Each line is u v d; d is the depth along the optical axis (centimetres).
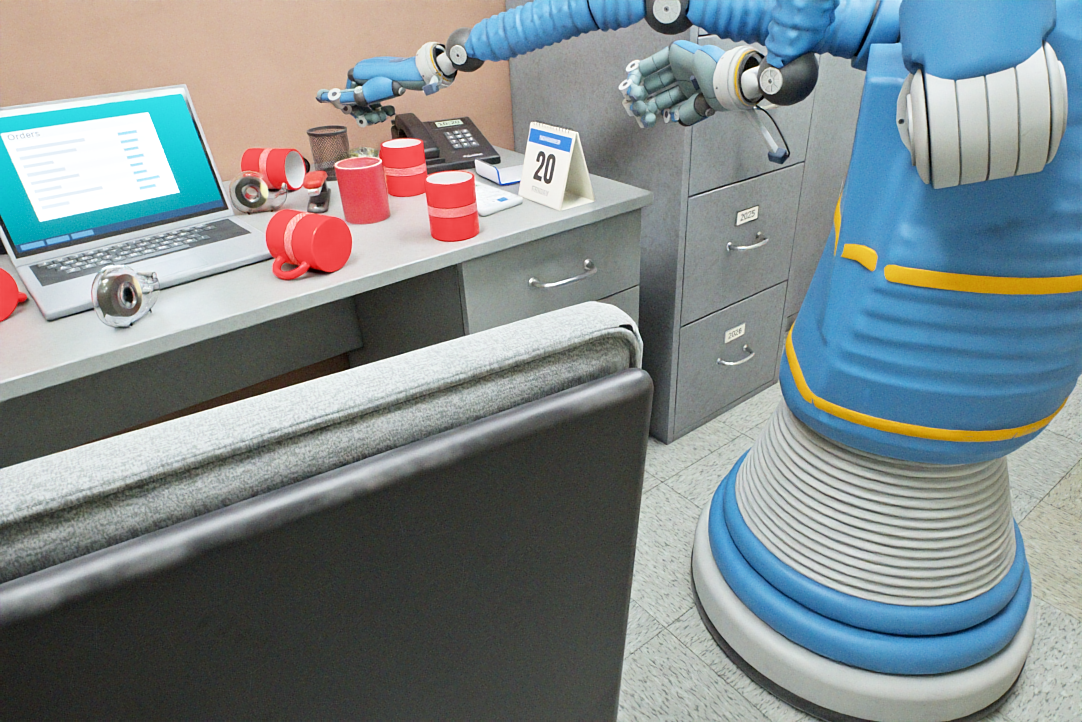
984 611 107.4
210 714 28.0
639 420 32.8
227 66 142.7
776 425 121.2
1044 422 93.0
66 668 23.5
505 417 29.3
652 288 167.1
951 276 80.4
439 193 108.8
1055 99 60.8
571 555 35.4
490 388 30.6
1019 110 61.7
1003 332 82.4
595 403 30.8
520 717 41.1
